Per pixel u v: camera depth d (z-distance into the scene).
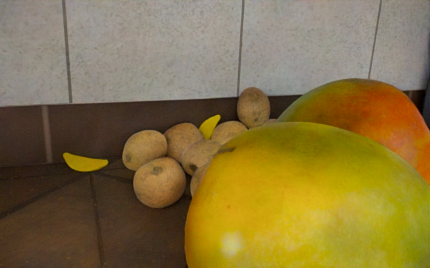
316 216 0.198
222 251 0.203
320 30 0.528
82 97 0.454
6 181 0.416
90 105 0.458
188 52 0.478
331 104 0.352
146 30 0.455
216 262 0.205
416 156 0.321
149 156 0.433
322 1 0.516
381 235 0.204
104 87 0.458
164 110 0.490
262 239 0.196
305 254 0.194
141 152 0.427
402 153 0.319
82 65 0.443
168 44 0.468
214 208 0.213
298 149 0.223
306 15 0.515
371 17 0.548
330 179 0.209
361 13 0.541
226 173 0.222
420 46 0.591
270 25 0.502
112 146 0.482
